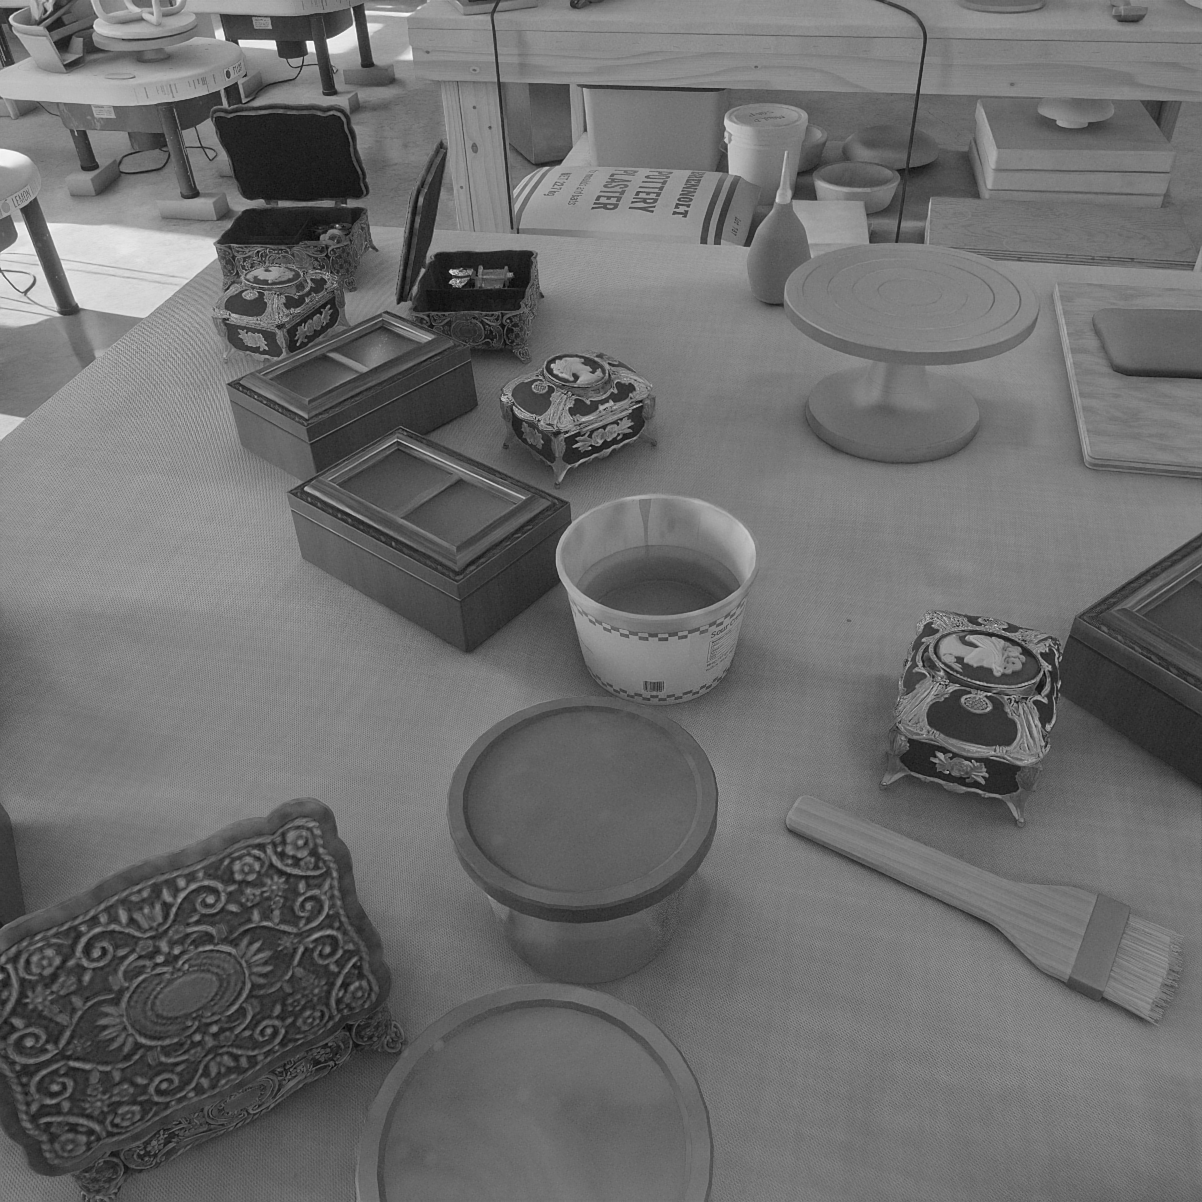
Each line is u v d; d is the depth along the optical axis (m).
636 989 0.498
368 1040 0.464
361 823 0.575
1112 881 0.532
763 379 0.916
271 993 0.407
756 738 0.611
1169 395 0.851
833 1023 0.482
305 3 4.134
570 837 0.464
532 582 0.694
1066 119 2.709
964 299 0.783
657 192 2.621
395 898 0.539
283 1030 0.414
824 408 0.849
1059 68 2.000
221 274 1.118
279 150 1.074
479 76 2.236
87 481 0.834
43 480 0.837
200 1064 0.401
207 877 0.382
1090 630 0.591
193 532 0.779
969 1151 0.439
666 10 2.158
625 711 0.517
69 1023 0.371
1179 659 0.564
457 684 0.652
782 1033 0.479
